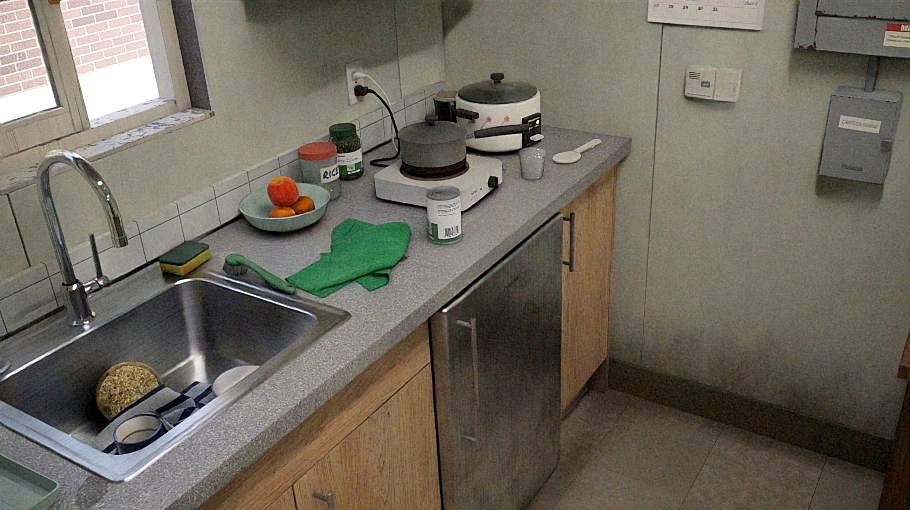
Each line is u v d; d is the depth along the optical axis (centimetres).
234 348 177.5
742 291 244.8
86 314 160.3
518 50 251.8
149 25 185.9
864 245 220.5
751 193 231.2
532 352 212.1
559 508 236.2
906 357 163.2
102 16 713.0
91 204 170.1
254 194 200.6
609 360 279.6
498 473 210.0
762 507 233.1
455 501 193.6
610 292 264.7
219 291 173.4
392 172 207.7
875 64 198.0
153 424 147.8
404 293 166.0
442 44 264.6
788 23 208.2
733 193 234.0
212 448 126.4
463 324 174.2
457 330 176.1
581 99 247.2
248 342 174.2
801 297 235.8
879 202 214.1
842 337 234.2
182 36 187.7
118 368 157.5
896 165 208.3
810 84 211.3
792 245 231.0
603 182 239.7
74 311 158.8
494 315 189.4
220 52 190.0
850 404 241.2
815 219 224.7
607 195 244.6
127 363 158.1
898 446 170.8
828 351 238.1
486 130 202.9
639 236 255.7
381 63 240.4
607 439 261.6
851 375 237.4
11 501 117.6
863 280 224.5
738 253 240.6
